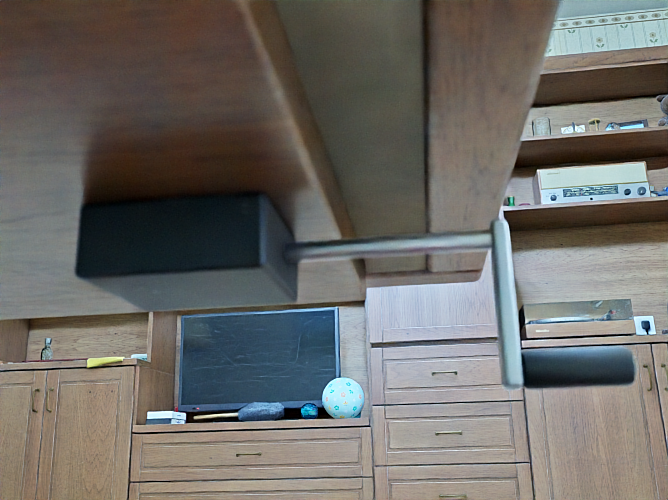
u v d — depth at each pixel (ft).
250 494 8.908
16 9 0.738
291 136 1.051
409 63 1.102
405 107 1.242
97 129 1.011
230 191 1.261
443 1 0.926
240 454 8.942
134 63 0.845
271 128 1.022
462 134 1.317
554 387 1.238
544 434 8.634
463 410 8.831
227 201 1.254
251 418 9.392
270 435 9.074
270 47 0.874
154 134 1.031
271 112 0.974
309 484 8.835
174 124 1.002
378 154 1.436
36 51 0.815
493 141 1.351
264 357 10.140
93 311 2.256
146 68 0.856
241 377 10.104
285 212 1.378
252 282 1.320
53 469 9.358
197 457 9.127
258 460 9.009
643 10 11.747
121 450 9.288
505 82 1.134
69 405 9.565
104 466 9.262
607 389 8.669
